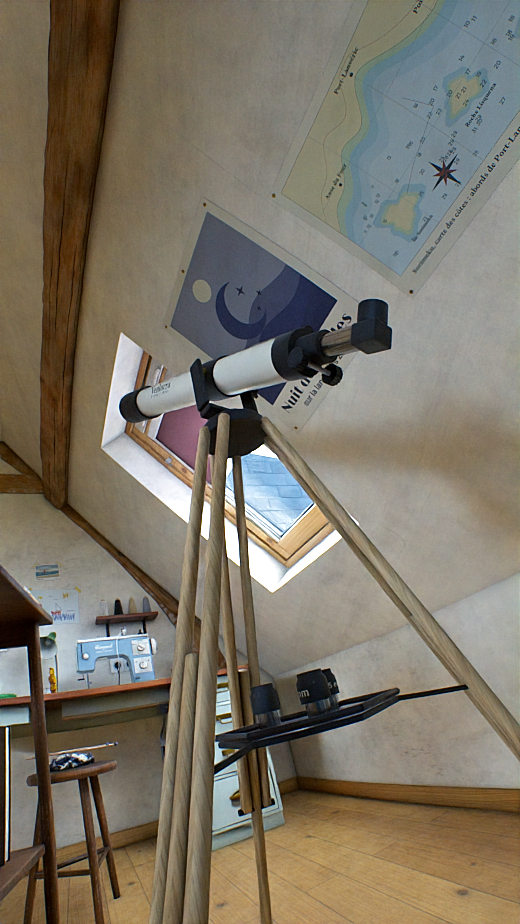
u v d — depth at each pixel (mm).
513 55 570
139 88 909
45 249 1306
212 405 726
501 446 980
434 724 1382
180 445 1967
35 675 799
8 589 669
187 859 271
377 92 694
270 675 2522
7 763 650
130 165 1053
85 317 1518
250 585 732
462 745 1263
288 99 776
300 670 2232
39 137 1143
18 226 1425
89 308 1477
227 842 1465
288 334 626
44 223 1241
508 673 1147
